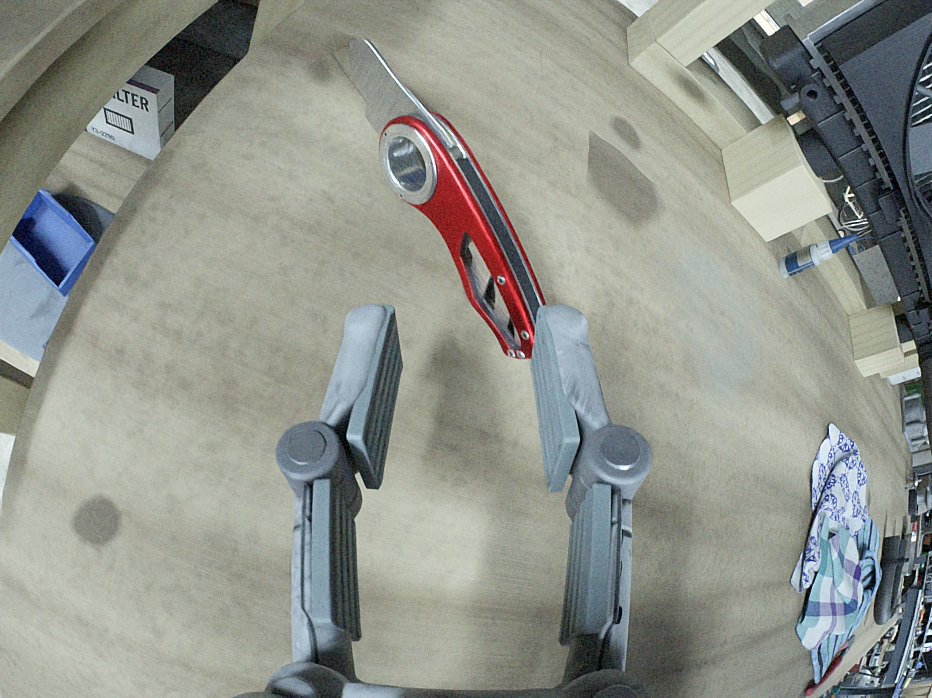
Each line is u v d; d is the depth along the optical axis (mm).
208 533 120
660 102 346
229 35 1022
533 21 288
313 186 170
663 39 303
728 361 279
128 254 128
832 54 184
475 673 145
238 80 164
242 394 138
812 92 233
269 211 158
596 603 66
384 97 166
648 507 209
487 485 171
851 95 224
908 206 235
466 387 178
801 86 230
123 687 83
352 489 99
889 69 153
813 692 263
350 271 168
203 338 136
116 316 122
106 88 160
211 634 109
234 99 161
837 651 308
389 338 118
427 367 173
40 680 62
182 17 189
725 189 359
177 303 134
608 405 212
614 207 257
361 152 184
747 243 350
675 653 195
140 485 113
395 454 158
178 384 128
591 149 264
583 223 238
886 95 171
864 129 233
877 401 563
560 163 244
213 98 156
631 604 189
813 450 336
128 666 88
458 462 168
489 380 184
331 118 182
